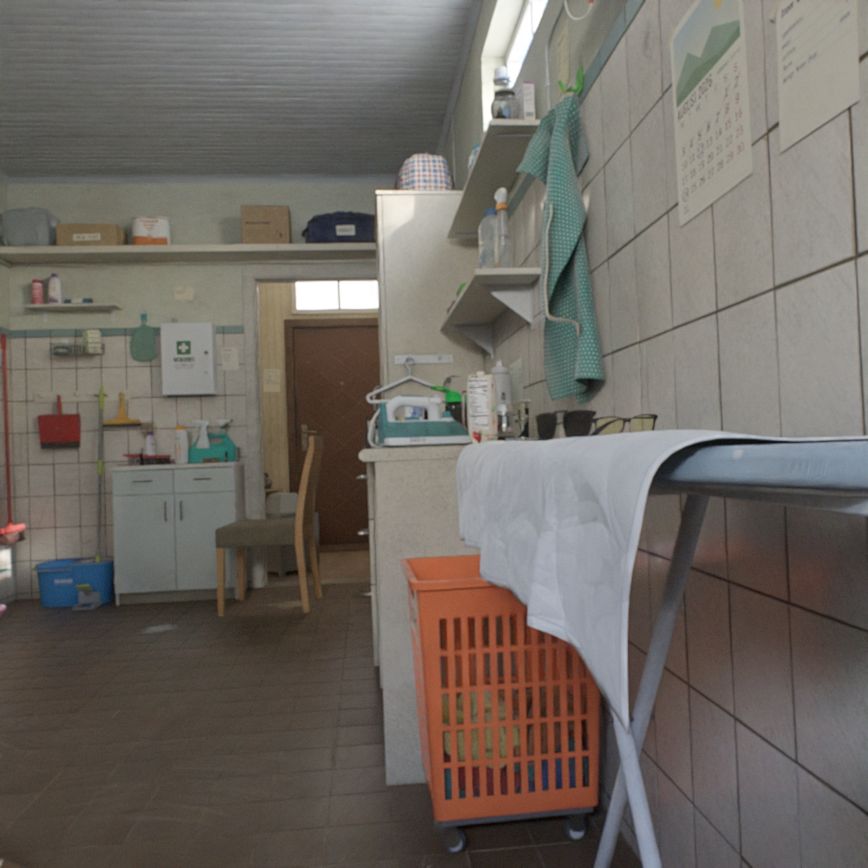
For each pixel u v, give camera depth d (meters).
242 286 4.785
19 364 4.653
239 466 4.594
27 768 2.068
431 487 1.908
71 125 3.975
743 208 1.012
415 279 3.174
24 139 4.127
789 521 0.929
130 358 4.718
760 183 0.967
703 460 0.482
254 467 4.761
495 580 0.829
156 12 2.995
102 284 4.713
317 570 4.326
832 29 0.810
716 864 1.161
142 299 4.734
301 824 1.701
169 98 3.715
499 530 0.816
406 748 1.886
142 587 4.330
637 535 0.484
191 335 4.626
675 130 1.215
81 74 3.455
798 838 0.932
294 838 1.640
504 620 1.524
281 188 4.835
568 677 1.777
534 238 2.219
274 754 2.103
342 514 6.750
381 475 1.896
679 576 0.806
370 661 2.995
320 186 4.860
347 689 2.654
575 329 1.725
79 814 1.788
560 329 1.735
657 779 1.397
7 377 4.596
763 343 0.973
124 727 2.358
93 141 4.186
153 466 4.341
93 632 3.675
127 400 4.694
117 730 2.334
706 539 1.158
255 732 2.275
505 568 0.807
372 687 2.666
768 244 0.954
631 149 1.414
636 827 0.873
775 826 0.985
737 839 1.090
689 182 1.170
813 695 0.890
